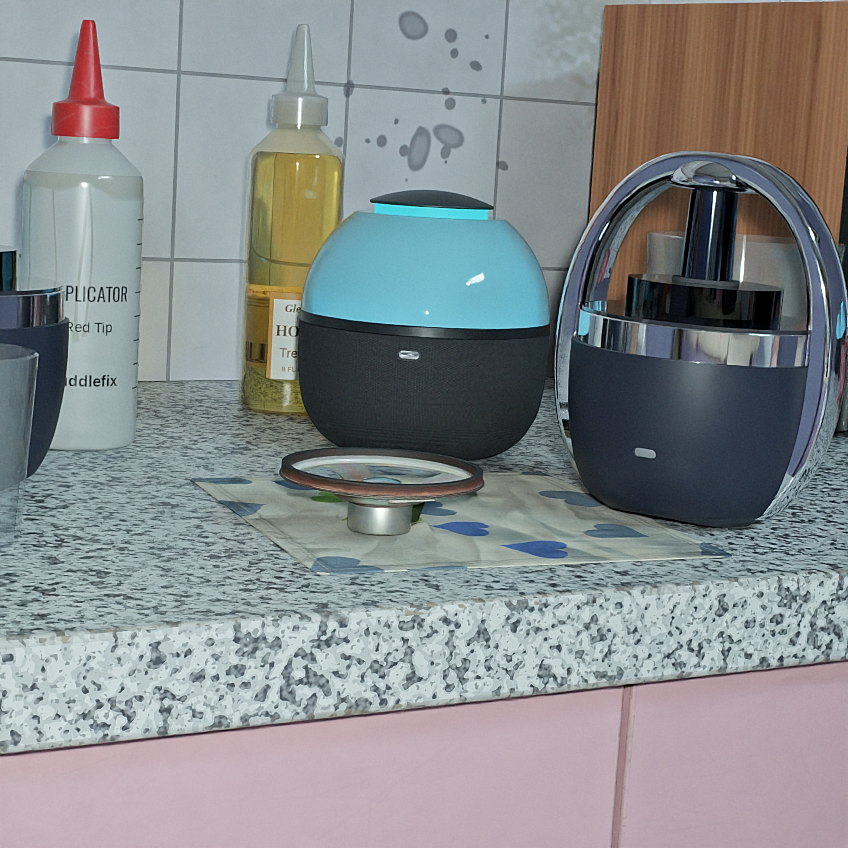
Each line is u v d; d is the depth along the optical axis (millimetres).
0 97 945
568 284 712
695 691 631
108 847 532
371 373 772
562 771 609
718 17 974
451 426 777
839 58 927
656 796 631
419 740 579
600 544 646
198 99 998
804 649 626
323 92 1034
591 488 697
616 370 667
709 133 984
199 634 513
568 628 575
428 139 1071
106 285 766
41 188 759
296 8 1017
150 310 1006
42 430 669
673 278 696
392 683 547
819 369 664
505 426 791
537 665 572
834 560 646
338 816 569
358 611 538
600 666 584
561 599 572
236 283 1028
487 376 776
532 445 866
